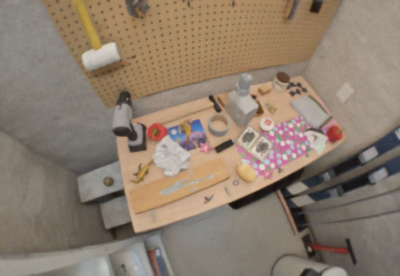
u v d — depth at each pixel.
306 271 0.700
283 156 0.673
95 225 1.007
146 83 0.606
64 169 0.896
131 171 0.646
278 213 1.305
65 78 0.448
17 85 0.360
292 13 0.441
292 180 1.092
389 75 0.394
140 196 0.564
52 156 0.759
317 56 0.759
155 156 0.656
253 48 0.621
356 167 0.634
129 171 0.646
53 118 0.558
